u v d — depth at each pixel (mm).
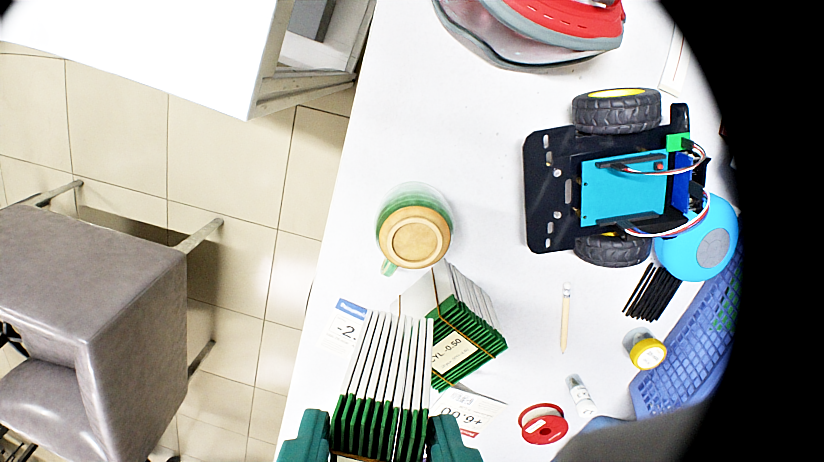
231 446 2083
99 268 921
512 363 416
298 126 1155
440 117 307
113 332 801
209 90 318
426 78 294
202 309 1595
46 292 800
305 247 1360
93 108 1236
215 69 309
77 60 322
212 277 1501
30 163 1394
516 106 292
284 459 118
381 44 288
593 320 372
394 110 311
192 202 1350
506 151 310
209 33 295
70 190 1421
